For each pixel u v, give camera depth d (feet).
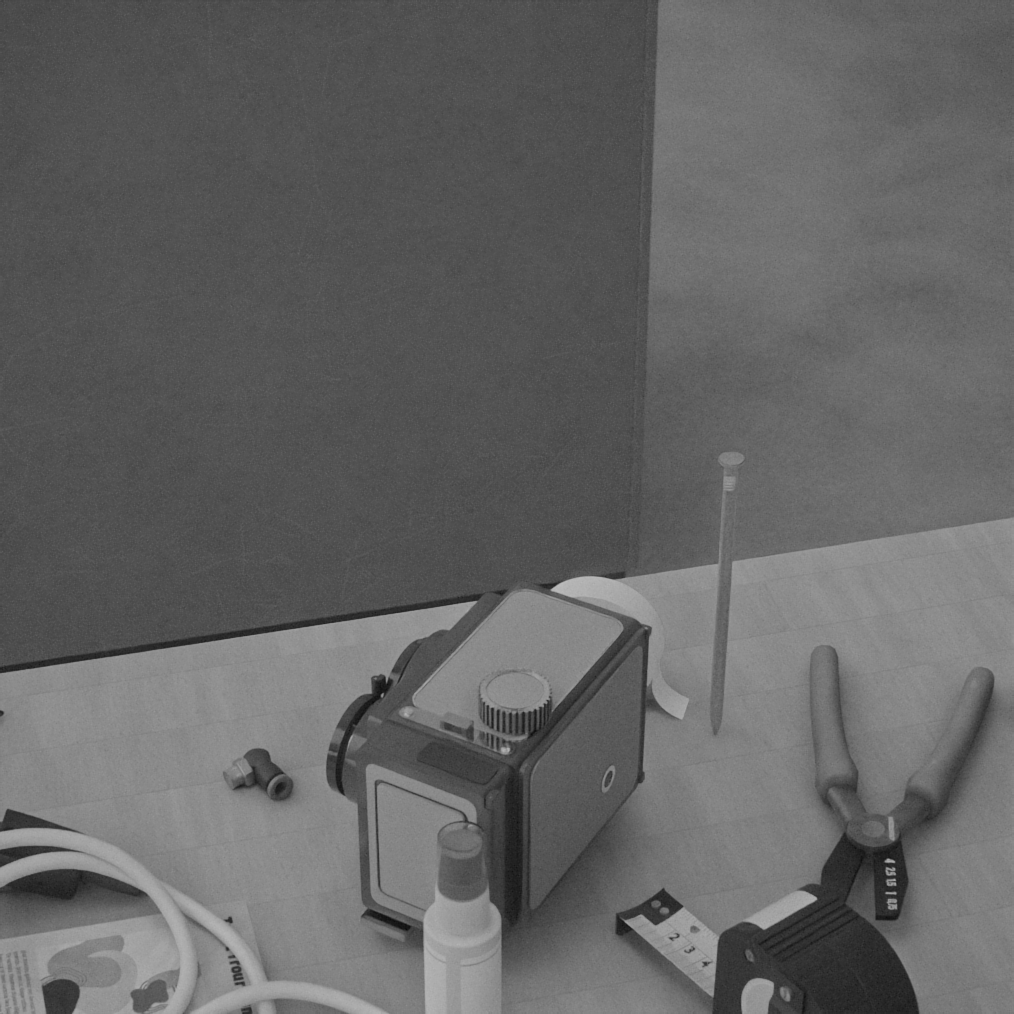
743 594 4.123
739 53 12.689
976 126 11.999
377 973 3.414
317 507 8.105
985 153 11.758
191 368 7.706
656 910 3.456
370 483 8.104
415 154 7.486
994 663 3.966
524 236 7.734
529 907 3.406
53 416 7.679
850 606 4.094
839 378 10.085
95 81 7.102
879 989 3.093
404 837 3.321
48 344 7.536
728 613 3.694
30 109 7.100
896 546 4.231
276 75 7.232
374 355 7.841
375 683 3.529
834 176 11.553
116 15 7.006
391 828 3.326
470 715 3.333
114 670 3.968
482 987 3.189
